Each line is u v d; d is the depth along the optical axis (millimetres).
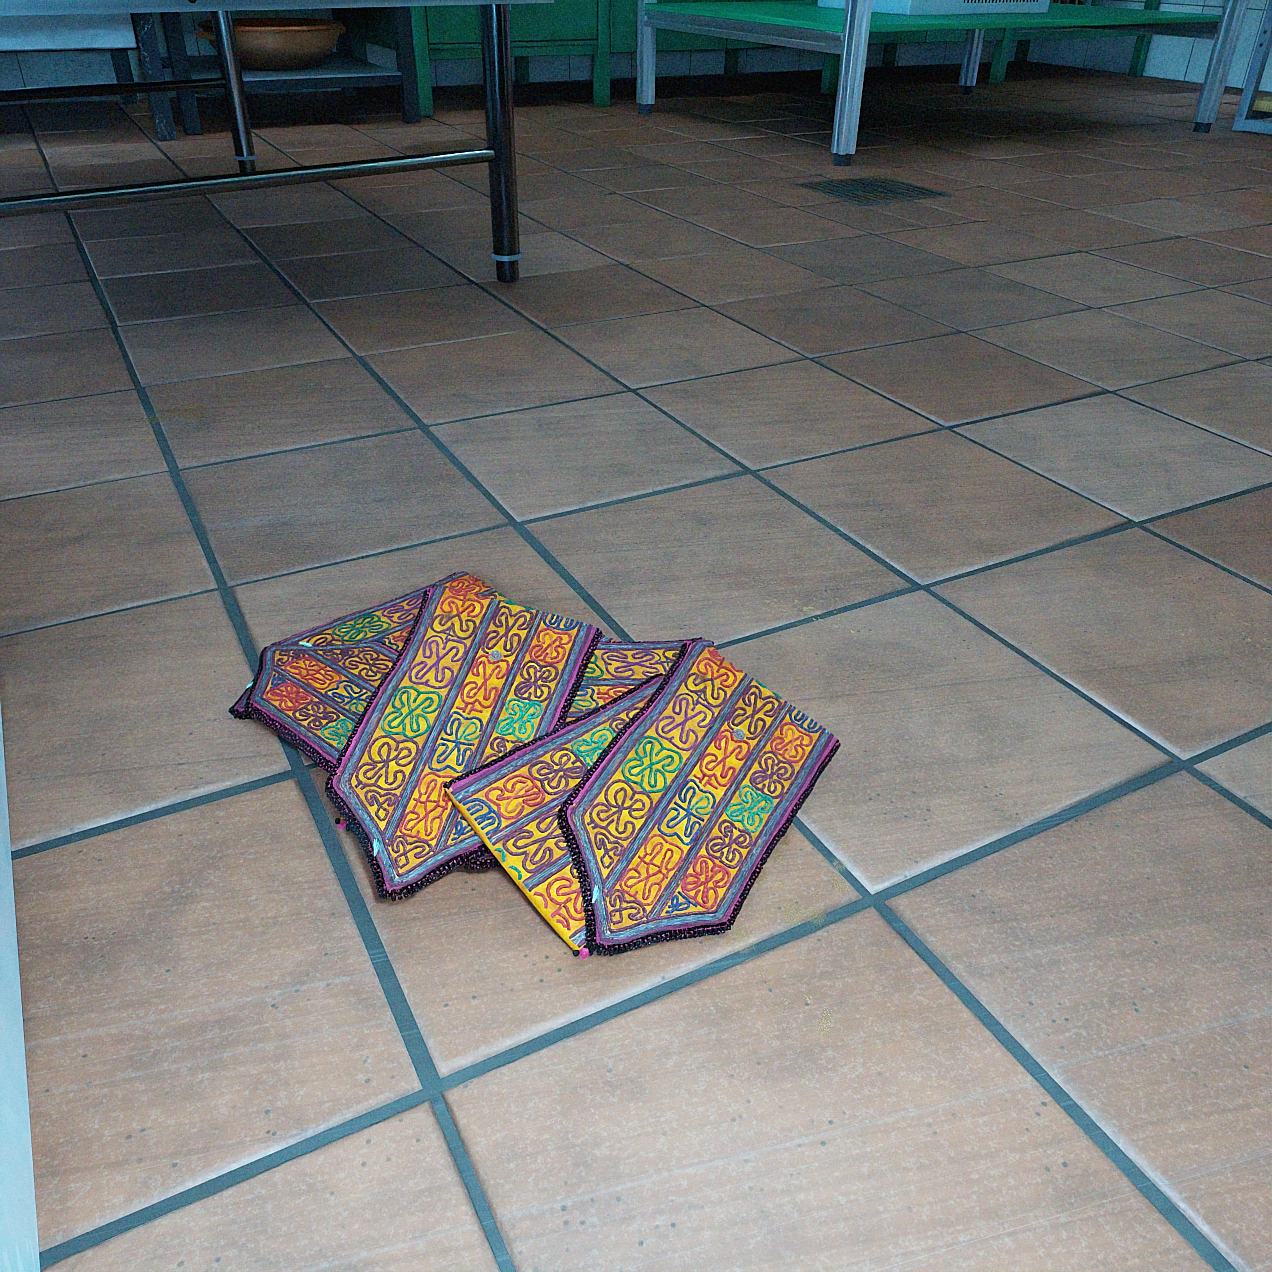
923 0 2201
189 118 2200
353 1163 375
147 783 538
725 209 1692
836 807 531
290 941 457
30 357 1068
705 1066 409
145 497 810
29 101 2565
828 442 917
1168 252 1500
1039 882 491
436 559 736
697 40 2709
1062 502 824
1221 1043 420
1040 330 1188
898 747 571
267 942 457
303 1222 357
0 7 862
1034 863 501
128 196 1015
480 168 1954
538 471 859
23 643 642
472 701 513
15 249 1422
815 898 481
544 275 1350
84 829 514
